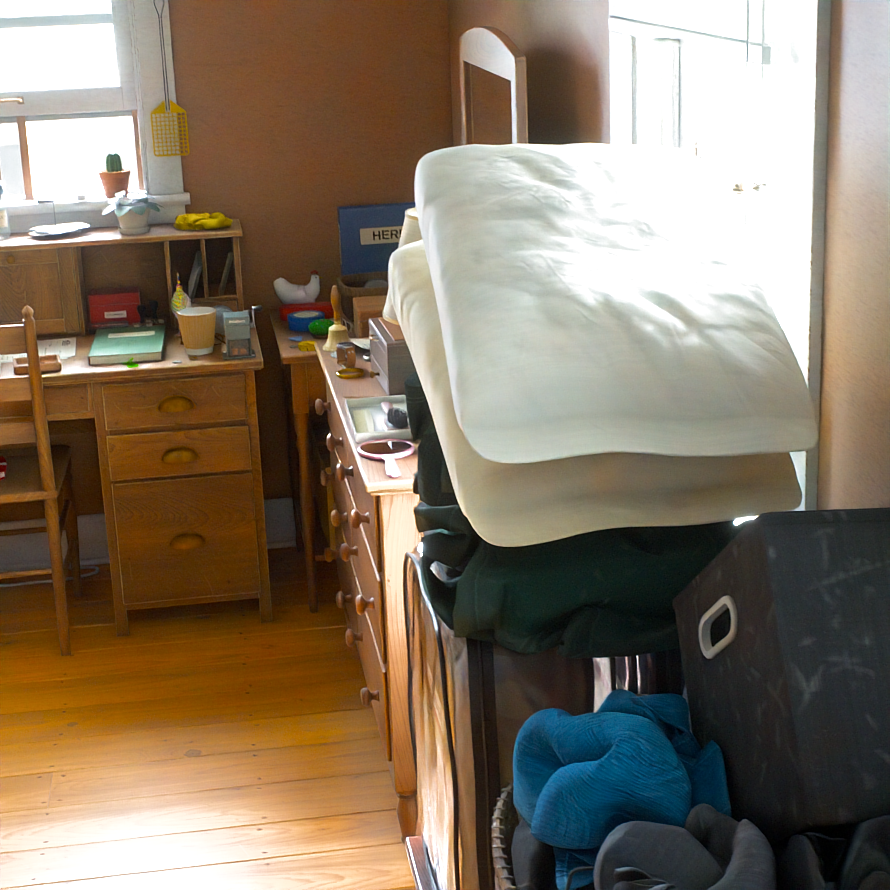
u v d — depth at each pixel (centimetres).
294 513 515.9
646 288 200.5
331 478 430.9
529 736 177.6
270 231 497.9
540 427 188.2
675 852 155.6
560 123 355.2
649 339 192.7
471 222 210.9
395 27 486.9
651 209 215.3
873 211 196.5
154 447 445.8
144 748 397.9
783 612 156.8
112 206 473.0
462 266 204.5
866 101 195.9
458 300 199.9
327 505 467.8
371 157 496.3
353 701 417.6
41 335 475.3
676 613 185.7
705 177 228.1
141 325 480.3
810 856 149.1
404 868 343.1
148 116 481.5
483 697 206.5
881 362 197.8
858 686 154.9
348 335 466.5
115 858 351.0
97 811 370.2
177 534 454.6
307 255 501.6
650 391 190.1
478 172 221.9
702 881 154.0
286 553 518.1
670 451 186.4
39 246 465.5
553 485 198.0
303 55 485.1
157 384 442.4
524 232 208.7
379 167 497.5
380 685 350.1
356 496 370.8
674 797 164.8
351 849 350.9
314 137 492.2
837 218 207.6
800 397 192.2
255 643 453.8
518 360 190.5
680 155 233.0
